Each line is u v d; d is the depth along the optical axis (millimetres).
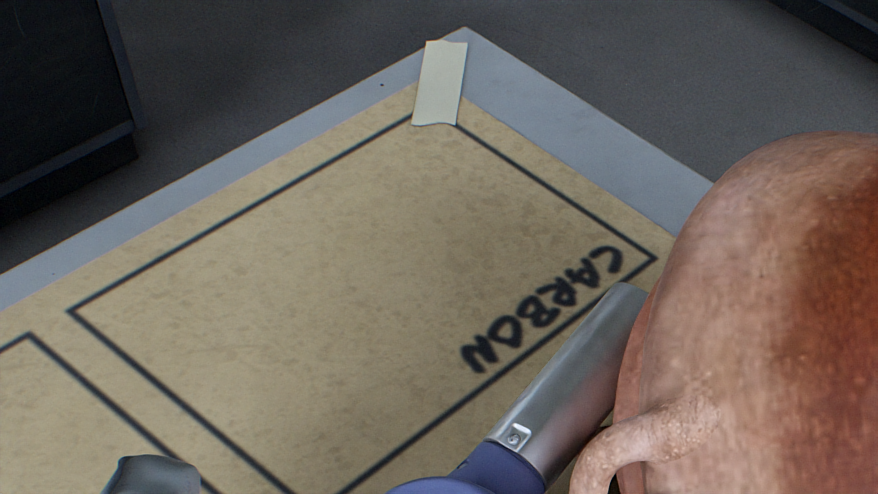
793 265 406
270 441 583
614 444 401
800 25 2402
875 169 429
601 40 2293
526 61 2228
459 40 781
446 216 686
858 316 393
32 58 1663
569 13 2329
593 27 2313
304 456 581
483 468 511
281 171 690
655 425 402
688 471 408
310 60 2152
